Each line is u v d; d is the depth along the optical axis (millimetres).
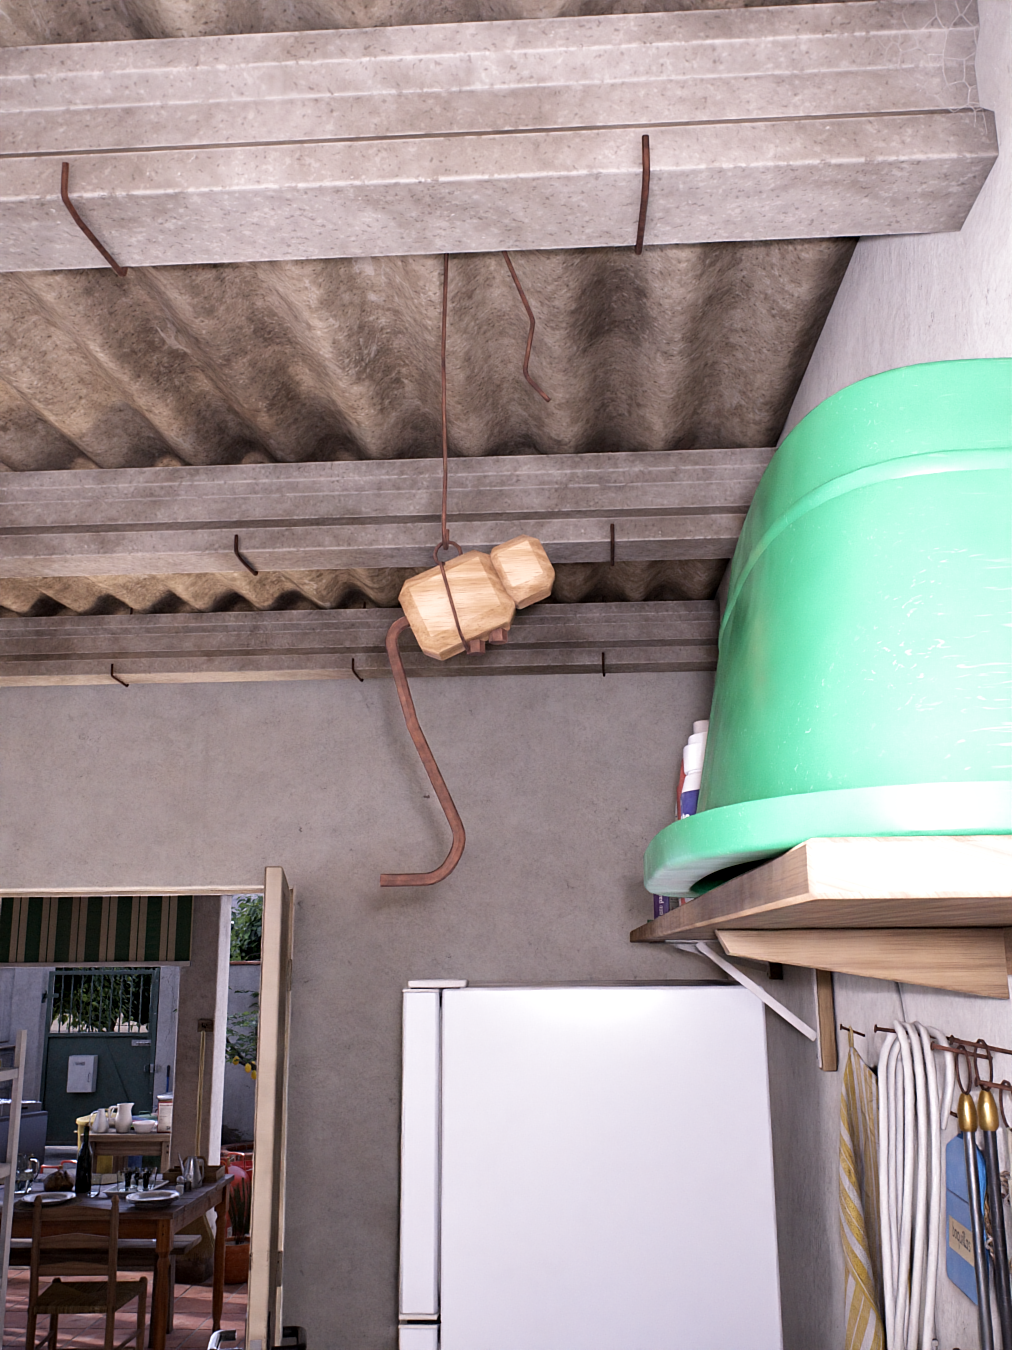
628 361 1999
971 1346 1248
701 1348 1861
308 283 1665
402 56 1166
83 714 3658
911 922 897
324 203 1156
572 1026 1981
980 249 1150
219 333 1811
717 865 628
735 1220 1900
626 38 1156
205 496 2334
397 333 1909
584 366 1964
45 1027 12013
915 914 694
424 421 2251
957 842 472
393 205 1160
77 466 2439
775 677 620
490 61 1166
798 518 640
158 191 1137
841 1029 1696
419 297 1715
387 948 3445
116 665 3432
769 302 1772
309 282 1664
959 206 1169
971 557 559
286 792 3565
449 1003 2001
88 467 2458
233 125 1187
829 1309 2011
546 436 2241
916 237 1362
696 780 1161
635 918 3424
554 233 1207
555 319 1771
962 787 485
